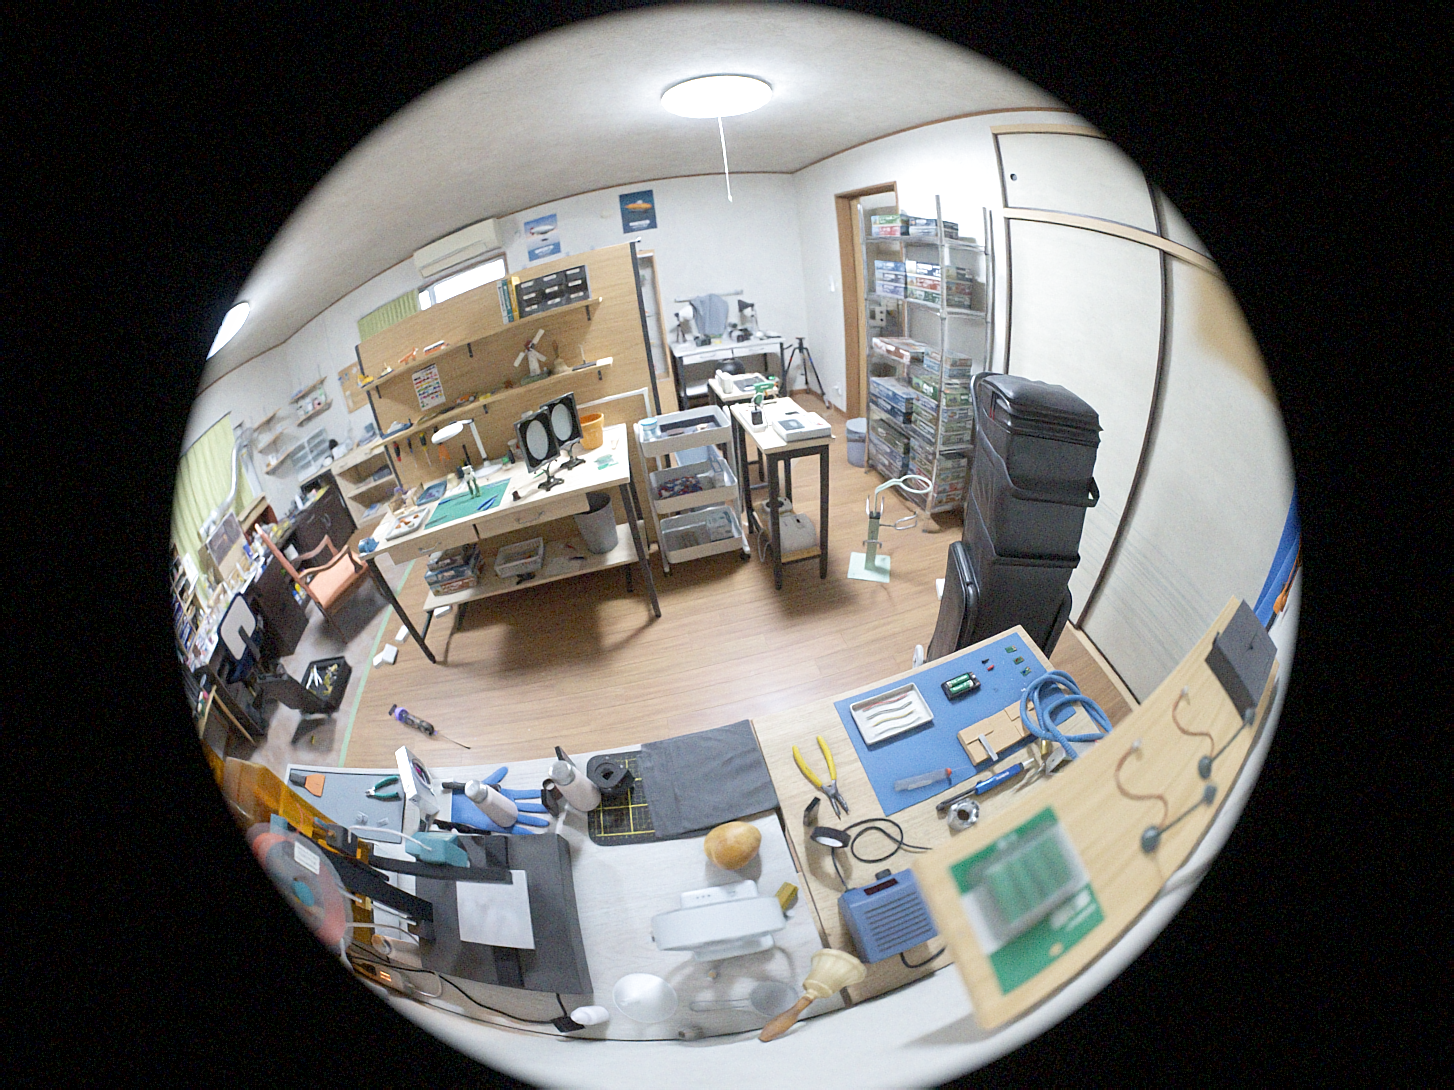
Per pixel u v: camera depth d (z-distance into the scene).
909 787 0.596
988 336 1.689
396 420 1.655
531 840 0.526
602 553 2.114
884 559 2.196
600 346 1.791
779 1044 0.227
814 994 0.317
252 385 1.773
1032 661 0.748
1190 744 0.176
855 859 0.527
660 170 2.427
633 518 1.707
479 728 1.575
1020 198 1.074
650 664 1.820
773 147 2.034
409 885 0.450
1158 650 1.121
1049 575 0.918
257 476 2.116
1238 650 0.189
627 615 2.062
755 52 0.659
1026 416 0.765
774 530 1.893
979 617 1.038
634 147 1.728
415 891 0.408
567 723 1.601
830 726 0.724
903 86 0.822
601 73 0.686
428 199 1.346
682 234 3.095
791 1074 0.130
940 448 2.047
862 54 0.596
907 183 1.686
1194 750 0.169
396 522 1.578
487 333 1.458
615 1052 0.225
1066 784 0.202
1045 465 0.815
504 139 1.029
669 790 0.649
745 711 1.603
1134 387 1.008
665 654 1.857
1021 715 0.630
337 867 0.249
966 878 0.175
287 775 0.558
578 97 0.850
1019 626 0.828
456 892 0.428
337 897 0.191
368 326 2.591
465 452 1.806
